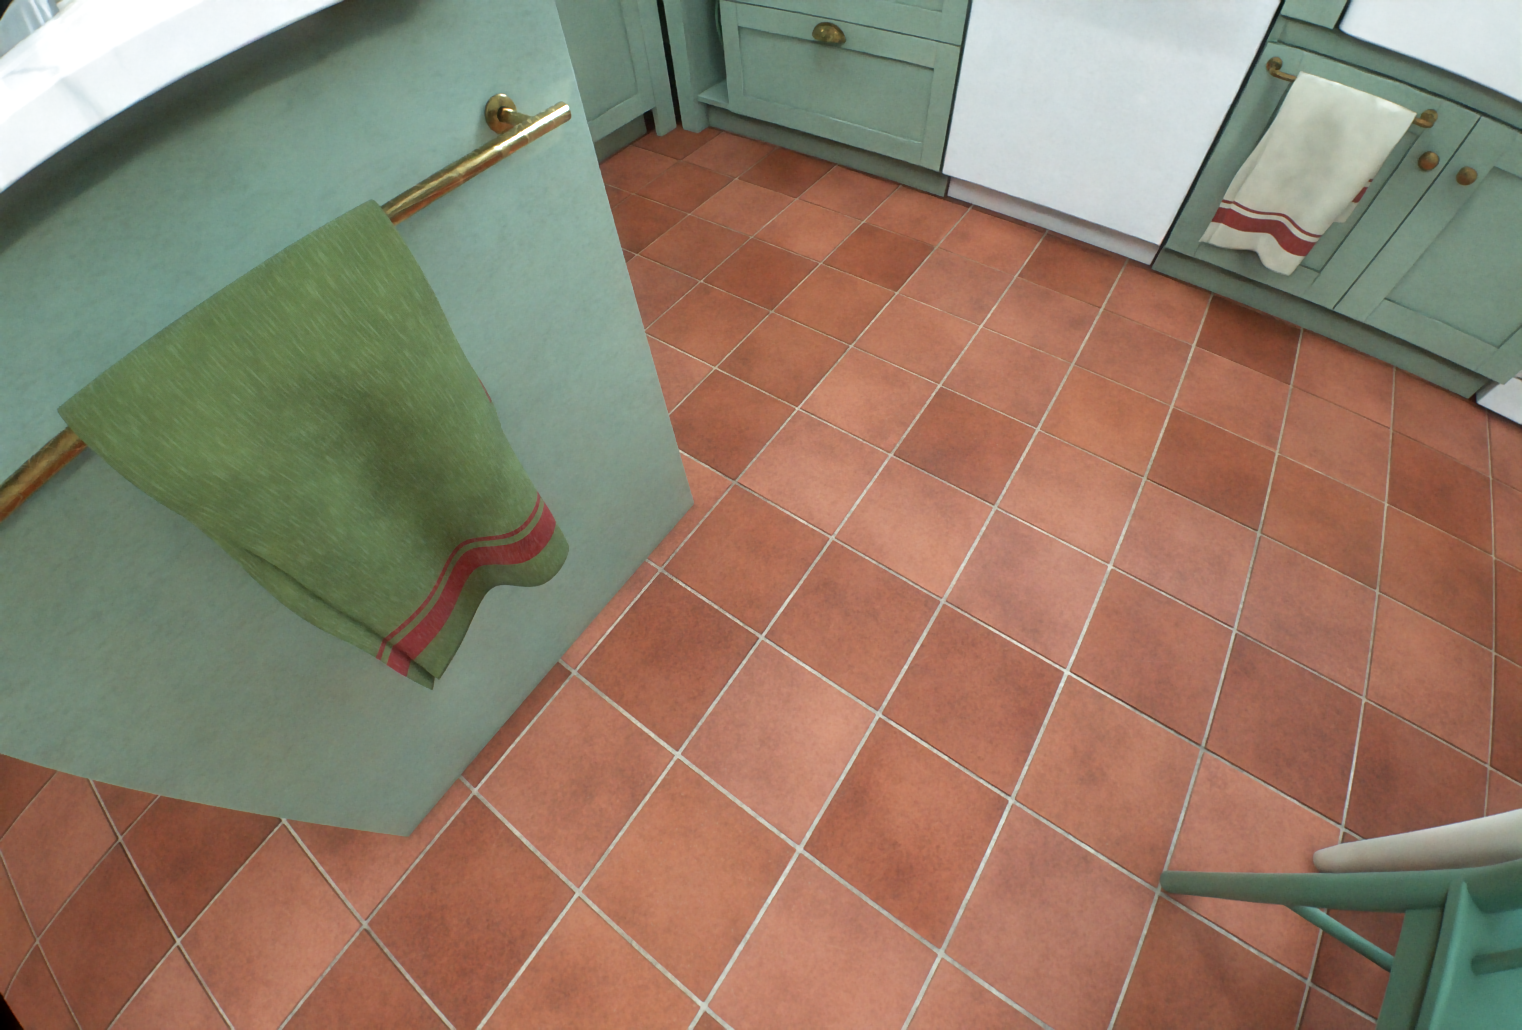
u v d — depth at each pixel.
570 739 0.919
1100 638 0.977
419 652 0.581
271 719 0.559
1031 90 1.310
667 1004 0.730
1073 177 1.395
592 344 0.719
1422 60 0.864
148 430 0.318
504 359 0.617
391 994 0.734
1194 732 0.888
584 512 0.864
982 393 1.283
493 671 0.848
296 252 0.359
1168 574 1.035
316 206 0.403
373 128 0.410
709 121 1.993
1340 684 0.915
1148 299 1.440
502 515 0.576
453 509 0.550
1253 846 0.796
